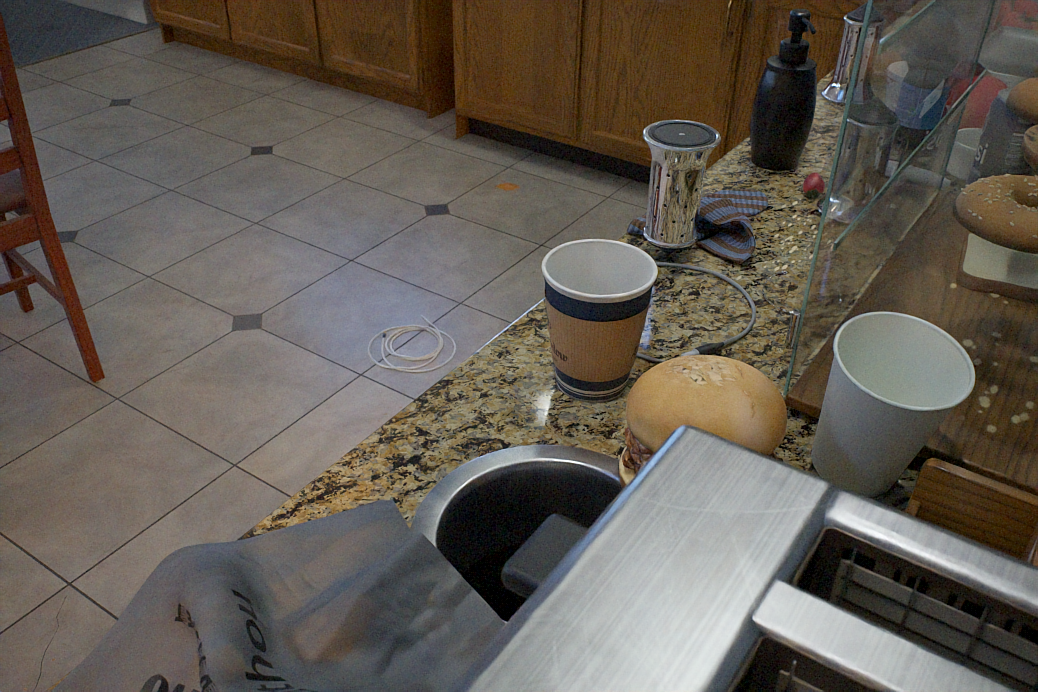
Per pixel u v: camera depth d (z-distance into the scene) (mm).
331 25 3708
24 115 1918
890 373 683
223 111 3727
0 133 3524
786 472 386
